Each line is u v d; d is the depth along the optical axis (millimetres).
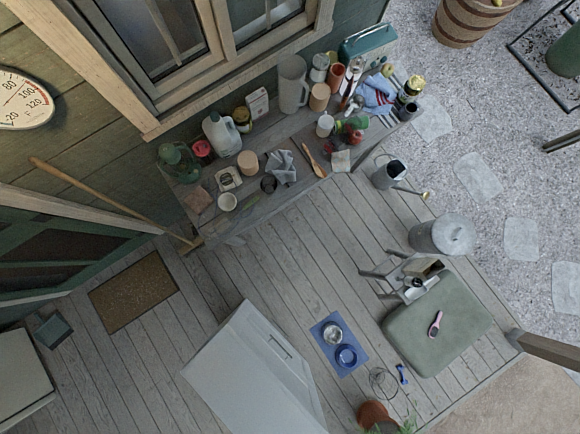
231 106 1170
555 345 1591
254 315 1752
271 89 1236
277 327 1923
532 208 2029
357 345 1893
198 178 1193
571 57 2034
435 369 1756
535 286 1942
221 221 1174
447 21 2079
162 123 990
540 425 1802
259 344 1355
